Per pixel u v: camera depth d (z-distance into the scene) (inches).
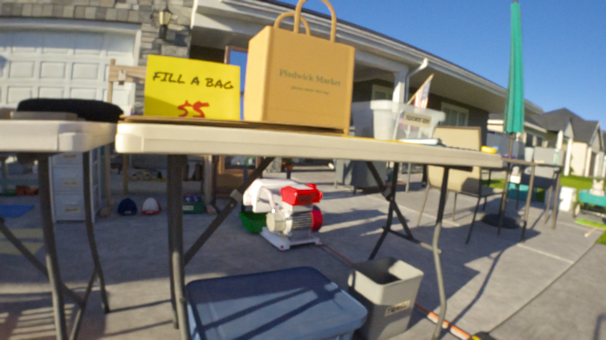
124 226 77.12
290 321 31.68
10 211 70.83
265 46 31.22
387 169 175.18
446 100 437.84
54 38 155.87
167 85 32.19
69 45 162.57
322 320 32.38
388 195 42.19
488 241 90.79
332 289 40.04
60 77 163.55
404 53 251.97
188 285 36.74
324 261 69.85
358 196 155.74
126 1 166.62
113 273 50.72
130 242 66.90
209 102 34.95
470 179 87.51
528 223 117.61
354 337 41.46
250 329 29.40
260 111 32.13
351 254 75.45
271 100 32.52
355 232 94.25
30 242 54.85
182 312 23.82
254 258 67.92
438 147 28.62
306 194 75.48
